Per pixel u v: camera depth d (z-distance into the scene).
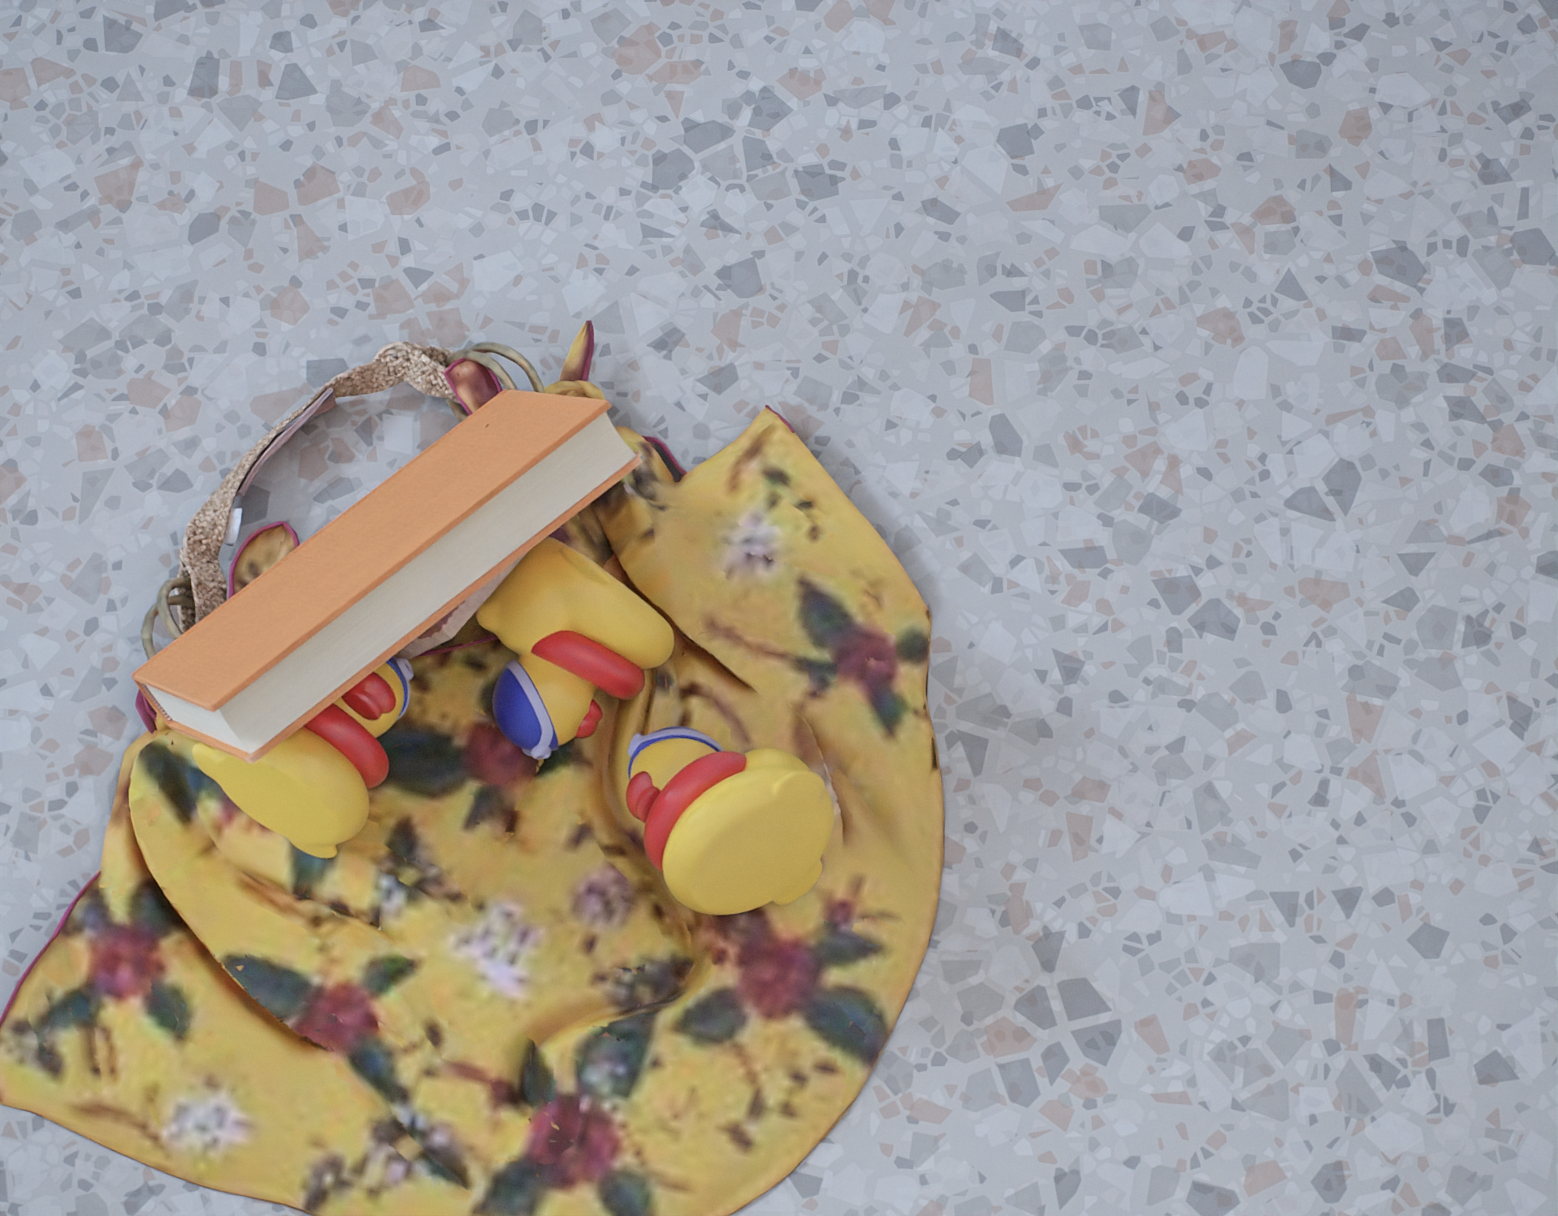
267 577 1.960
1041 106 2.114
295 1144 1.907
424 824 1.958
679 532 2.001
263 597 1.932
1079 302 2.073
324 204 2.099
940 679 2.000
